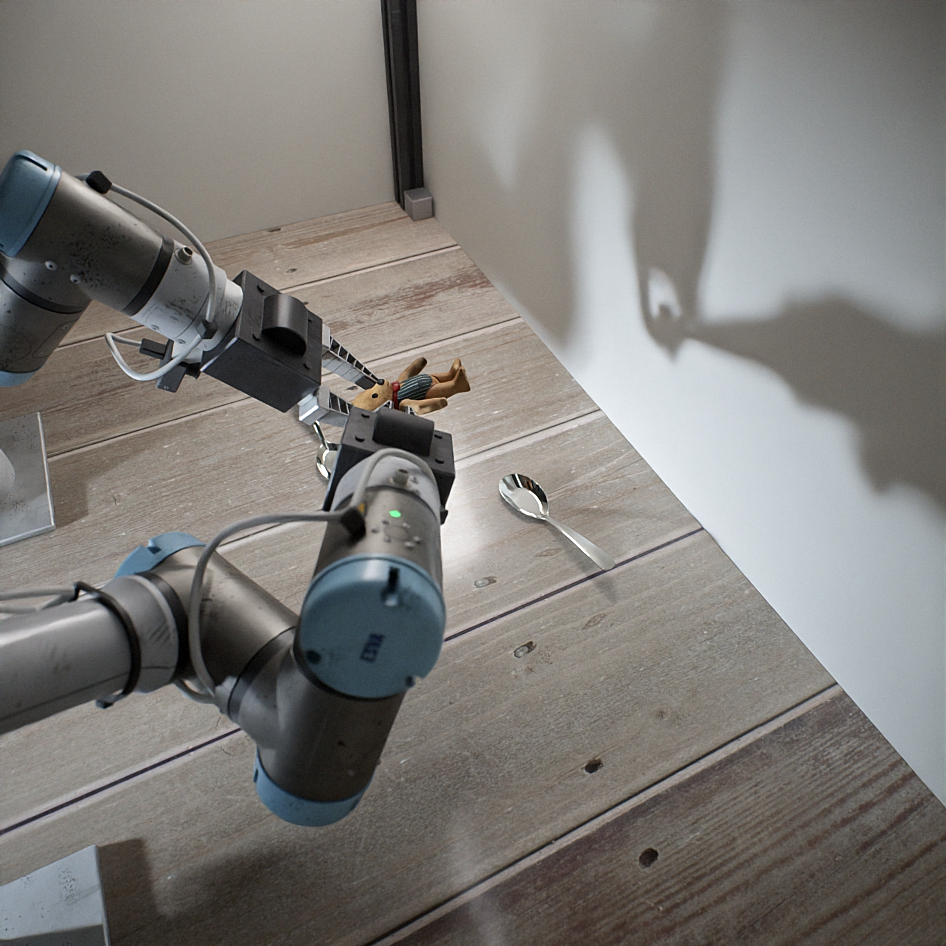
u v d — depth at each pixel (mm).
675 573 738
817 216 514
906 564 544
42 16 854
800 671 668
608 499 802
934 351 466
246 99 1018
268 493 801
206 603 378
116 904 537
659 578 734
